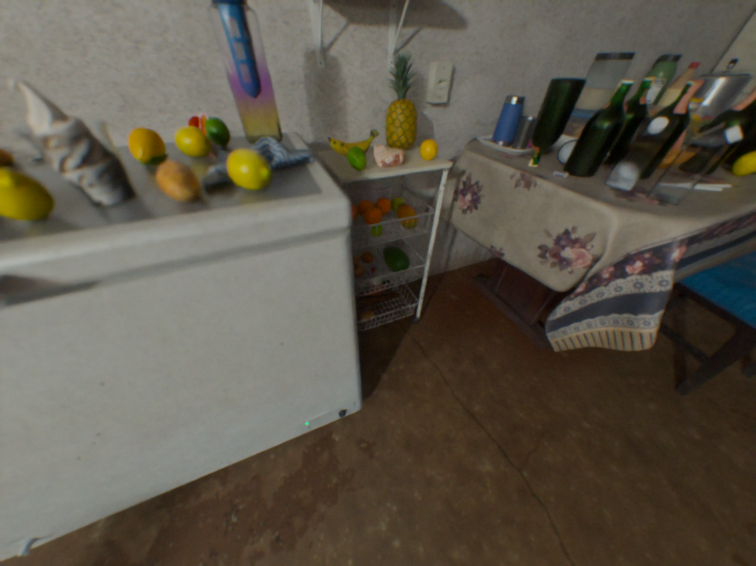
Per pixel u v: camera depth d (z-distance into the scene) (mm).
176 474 751
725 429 986
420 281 1656
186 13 630
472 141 1125
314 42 752
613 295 720
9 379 374
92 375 424
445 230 1477
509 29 930
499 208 928
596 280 702
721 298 924
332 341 624
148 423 557
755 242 946
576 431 983
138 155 491
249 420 713
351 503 824
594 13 1011
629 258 657
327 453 930
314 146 930
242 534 771
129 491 710
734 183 761
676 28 1201
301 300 497
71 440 501
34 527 644
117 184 368
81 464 558
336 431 985
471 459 915
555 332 843
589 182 772
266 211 365
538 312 1230
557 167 882
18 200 304
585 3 974
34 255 291
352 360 720
